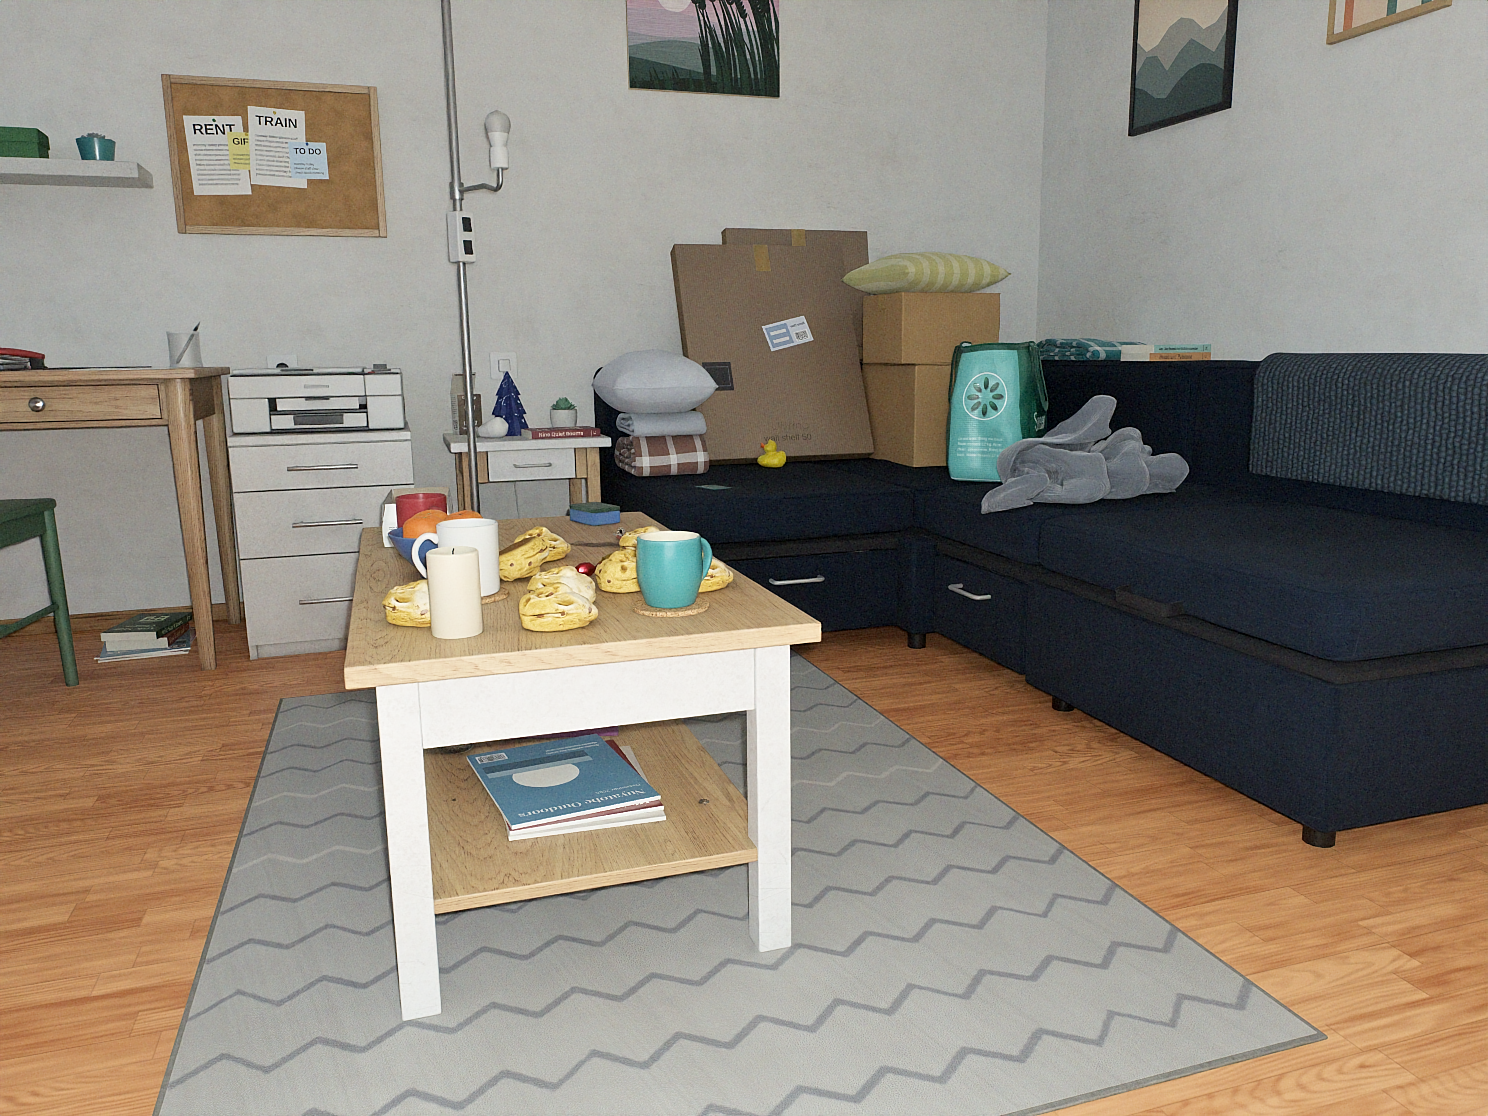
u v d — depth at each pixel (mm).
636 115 3374
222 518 3123
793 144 3546
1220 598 1782
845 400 3374
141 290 3036
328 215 3139
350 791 1941
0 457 2999
